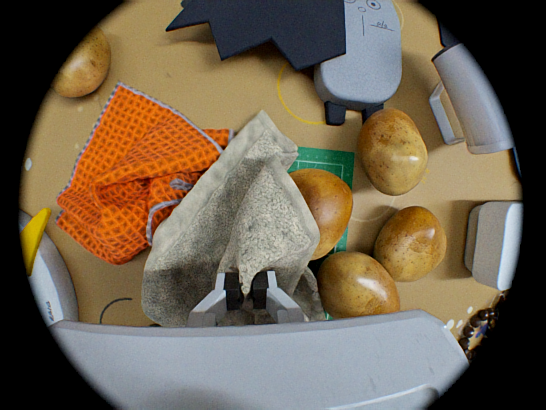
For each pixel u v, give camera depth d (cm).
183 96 22.0
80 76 16.9
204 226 19.4
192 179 20.7
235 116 22.7
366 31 20.5
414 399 6.8
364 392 7.1
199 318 10.6
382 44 20.8
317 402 6.9
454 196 26.1
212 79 22.2
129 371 7.2
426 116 24.9
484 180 26.5
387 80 21.1
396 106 24.4
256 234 14.0
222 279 13.4
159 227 17.0
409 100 24.6
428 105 24.9
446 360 7.9
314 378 7.6
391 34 20.8
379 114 19.3
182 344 8.5
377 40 20.7
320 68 20.7
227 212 21.3
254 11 18.7
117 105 21.0
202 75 22.0
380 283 18.4
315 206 17.7
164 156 17.8
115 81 21.1
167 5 21.0
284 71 22.9
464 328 27.7
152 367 7.5
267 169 15.8
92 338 8.1
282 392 7.2
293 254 16.7
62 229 20.5
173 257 18.0
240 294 14.6
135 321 23.0
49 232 21.3
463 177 26.1
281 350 8.6
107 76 20.9
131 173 16.5
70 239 21.7
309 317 23.0
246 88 22.6
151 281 17.6
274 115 23.1
